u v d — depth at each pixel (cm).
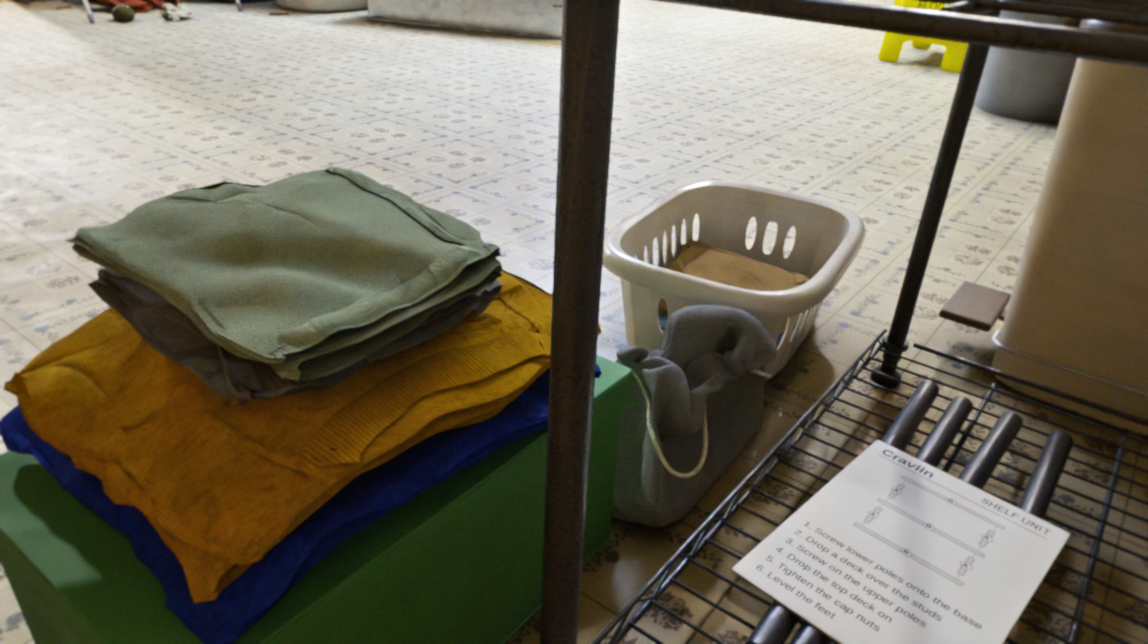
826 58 269.3
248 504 34.3
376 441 37.0
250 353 34.6
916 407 69.9
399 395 39.3
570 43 25.1
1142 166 70.1
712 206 103.8
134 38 242.3
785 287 90.4
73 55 216.3
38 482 42.4
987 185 151.1
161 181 131.6
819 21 19.8
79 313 91.4
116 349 42.0
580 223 27.8
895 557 53.3
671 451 69.3
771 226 126.5
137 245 39.7
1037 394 83.9
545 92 203.5
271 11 304.4
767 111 196.5
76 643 40.4
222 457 35.7
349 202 46.0
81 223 114.5
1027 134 188.2
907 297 80.8
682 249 99.3
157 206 42.3
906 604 49.7
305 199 44.6
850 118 194.1
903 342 83.4
